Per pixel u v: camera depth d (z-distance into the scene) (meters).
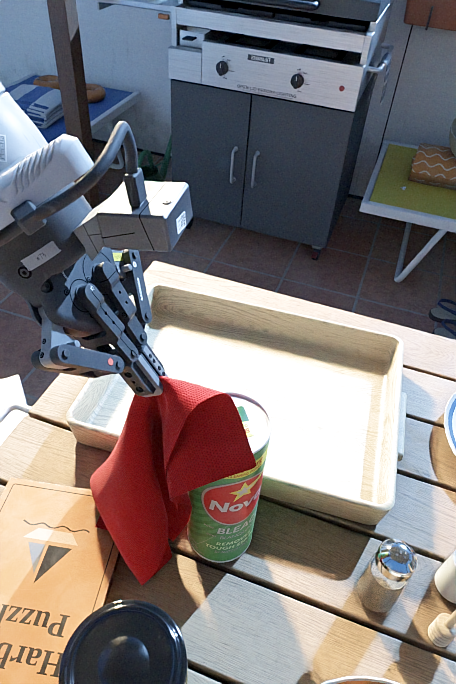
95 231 0.312
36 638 0.452
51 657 0.443
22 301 1.929
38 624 0.460
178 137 2.010
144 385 0.395
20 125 0.297
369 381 0.701
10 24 2.693
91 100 2.491
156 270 0.866
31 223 0.261
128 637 0.312
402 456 0.593
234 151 1.935
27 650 0.445
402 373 0.725
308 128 1.821
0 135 0.286
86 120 2.017
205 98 1.879
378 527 0.558
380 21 1.708
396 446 0.580
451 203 1.995
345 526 0.562
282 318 0.741
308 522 0.557
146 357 0.398
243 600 0.496
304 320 0.733
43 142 0.313
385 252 2.301
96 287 0.364
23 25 2.673
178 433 0.396
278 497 0.565
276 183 1.991
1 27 2.720
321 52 2.094
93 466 0.592
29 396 1.609
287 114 1.815
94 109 2.457
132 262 0.402
